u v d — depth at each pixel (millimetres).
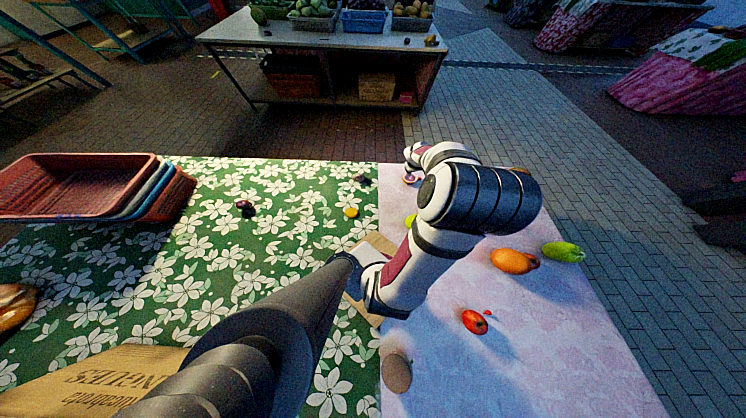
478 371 460
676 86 2194
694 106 2376
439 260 152
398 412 417
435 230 134
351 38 1582
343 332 494
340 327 500
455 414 418
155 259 582
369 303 271
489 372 460
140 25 3015
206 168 799
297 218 680
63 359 446
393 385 402
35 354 449
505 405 429
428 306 536
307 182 775
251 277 562
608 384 455
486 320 522
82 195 610
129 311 504
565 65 3419
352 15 1701
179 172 661
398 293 206
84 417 275
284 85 1986
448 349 483
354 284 390
